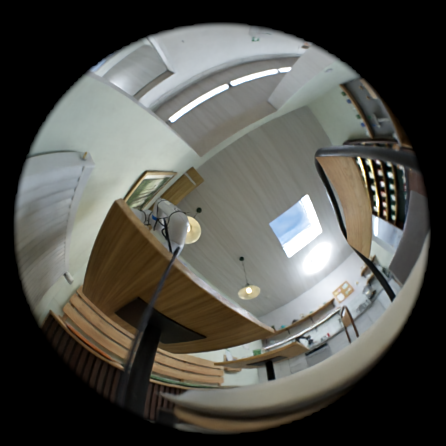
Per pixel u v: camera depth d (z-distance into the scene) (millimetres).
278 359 697
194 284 280
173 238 509
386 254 1187
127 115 208
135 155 445
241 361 629
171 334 389
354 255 2388
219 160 1810
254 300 2908
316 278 2737
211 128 1612
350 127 866
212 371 979
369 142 631
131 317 361
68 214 198
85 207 374
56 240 176
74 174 142
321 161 237
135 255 254
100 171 319
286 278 2661
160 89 979
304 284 2785
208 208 2082
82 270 717
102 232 233
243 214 2120
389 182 674
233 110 1484
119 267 270
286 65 842
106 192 471
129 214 229
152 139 437
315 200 2012
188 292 291
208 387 509
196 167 1750
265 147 1719
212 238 2272
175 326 355
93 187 345
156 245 252
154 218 623
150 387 263
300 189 1951
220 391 50
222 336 394
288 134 1605
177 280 277
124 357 487
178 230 498
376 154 64
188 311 324
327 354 932
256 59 833
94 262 271
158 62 784
